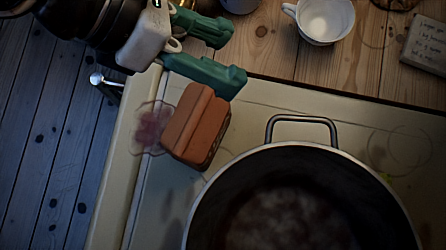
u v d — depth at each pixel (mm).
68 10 432
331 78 913
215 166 838
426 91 893
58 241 1632
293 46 935
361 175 715
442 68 877
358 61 917
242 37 948
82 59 1802
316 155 731
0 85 1795
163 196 831
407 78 902
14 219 1662
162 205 827
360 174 715
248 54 938
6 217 1666
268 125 739
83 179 1680
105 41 446
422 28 900
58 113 1749
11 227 1655
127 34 447
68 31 443
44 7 430
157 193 833
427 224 788
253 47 941
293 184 812
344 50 925
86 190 1669
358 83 906
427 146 820
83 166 1692
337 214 798
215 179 713
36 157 1713
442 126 827
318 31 926
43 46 1823
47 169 1699
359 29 934
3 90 1789
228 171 724
